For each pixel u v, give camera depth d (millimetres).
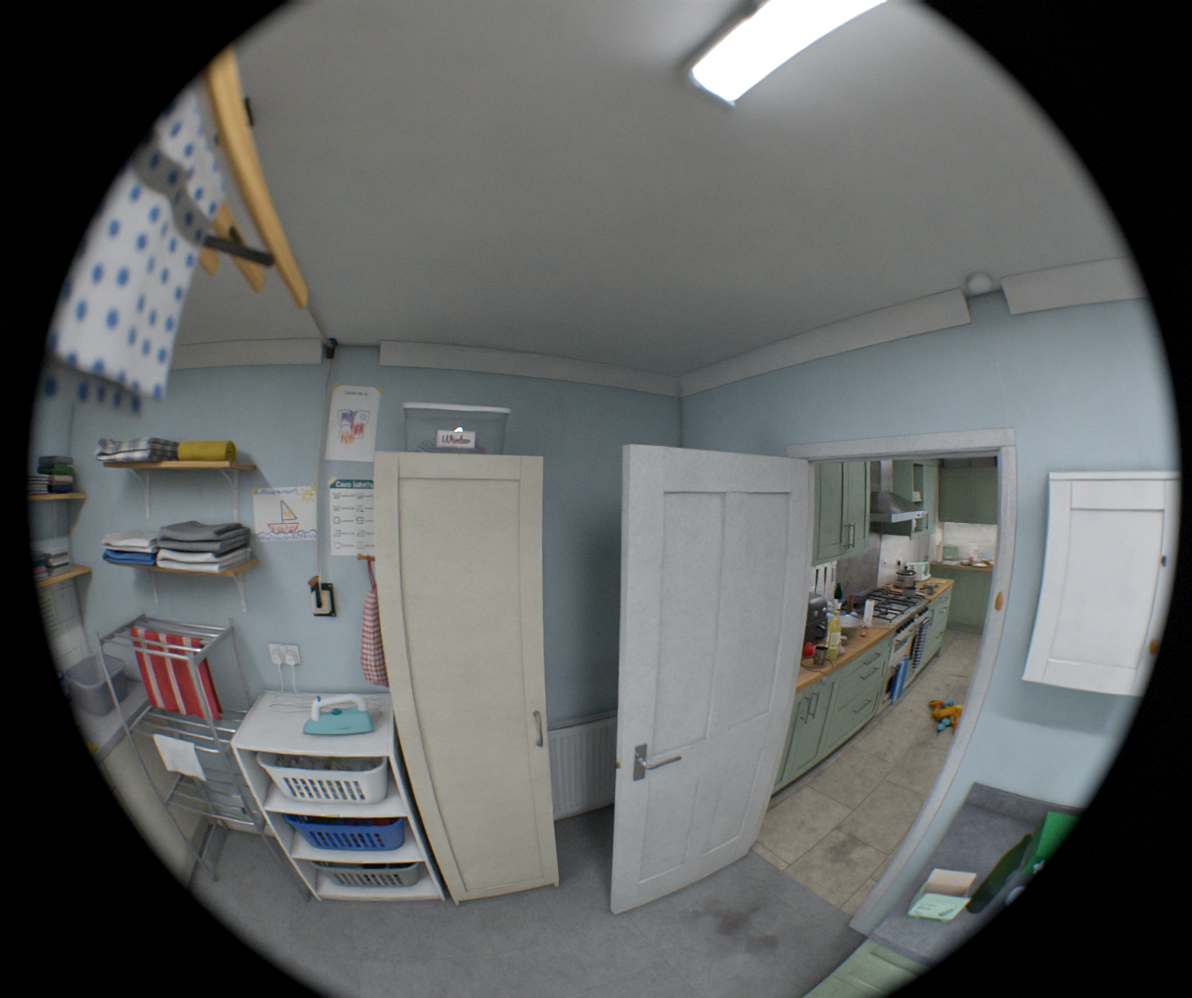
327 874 785
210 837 592
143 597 807
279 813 798
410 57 250
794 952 626
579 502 1775
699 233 743
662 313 1193
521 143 476
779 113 367
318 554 1242
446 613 1050
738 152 477
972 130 221
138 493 821
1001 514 681
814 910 835
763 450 1527
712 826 1214
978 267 563
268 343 1101
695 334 1356
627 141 479
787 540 1300
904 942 210
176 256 156
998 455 719
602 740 1716
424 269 861
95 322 76
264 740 796
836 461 1269
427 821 957
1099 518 334
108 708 403
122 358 117
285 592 1191
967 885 237
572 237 780
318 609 1208
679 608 1104
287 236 570
